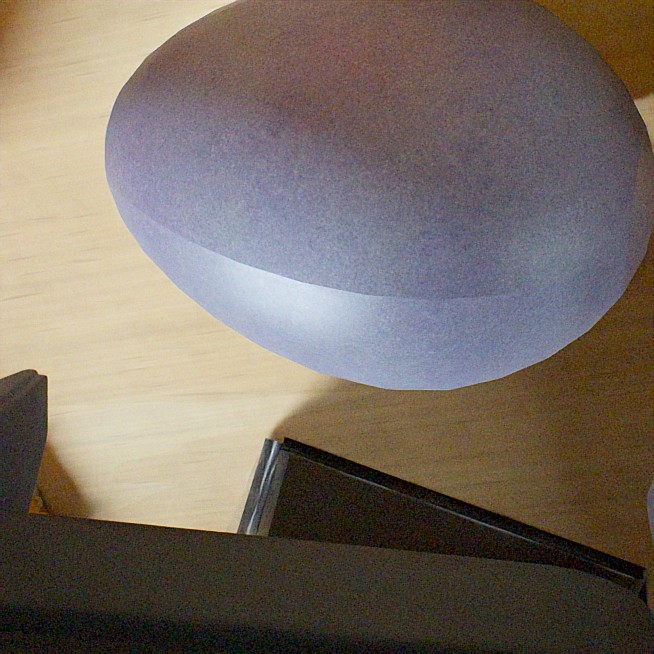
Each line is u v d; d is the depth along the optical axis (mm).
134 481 277
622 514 262
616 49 212
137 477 277
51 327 259
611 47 212
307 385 257
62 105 232
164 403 265
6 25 226
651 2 207
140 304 253
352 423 261
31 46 227
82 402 268
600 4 209
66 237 247
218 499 277
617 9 209
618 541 266
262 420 264
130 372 262
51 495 283
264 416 263
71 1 222
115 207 242
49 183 241
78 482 280
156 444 271
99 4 221
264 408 262
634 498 260
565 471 259
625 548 267
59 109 233
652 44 211
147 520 283
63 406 269
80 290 253
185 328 254
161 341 257
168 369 260
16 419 138
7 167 241
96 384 265
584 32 211
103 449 274
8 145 238
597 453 255
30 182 242
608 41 212
